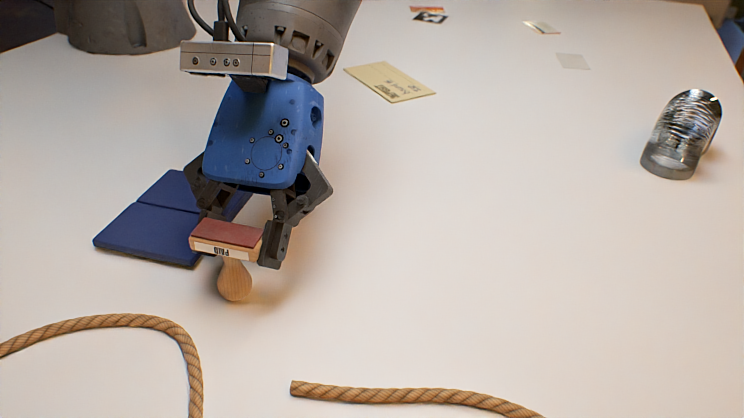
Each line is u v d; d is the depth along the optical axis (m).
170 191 0.626
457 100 0.906
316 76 0.522
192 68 0.449
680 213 0.658
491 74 1.008
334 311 0.503
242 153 0.484
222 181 0.494
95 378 0.434
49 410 0.409
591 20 1.328
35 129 0.767
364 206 0.644
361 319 0.497
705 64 1.099
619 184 0.707
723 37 4.016
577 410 0.427
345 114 0.845
